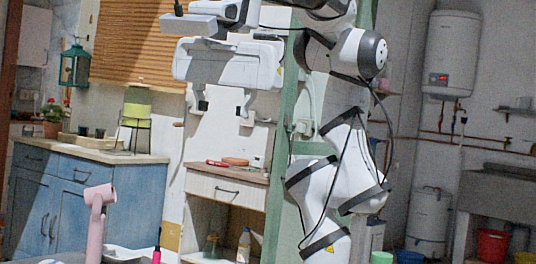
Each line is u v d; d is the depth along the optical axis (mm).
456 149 5975
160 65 3814
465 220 5321
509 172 5649
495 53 5808
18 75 5554
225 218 3541
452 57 5575
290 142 2812
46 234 3765
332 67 1454
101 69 4113
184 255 3283
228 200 3082
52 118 4033
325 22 1306
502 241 5250
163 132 3869
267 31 3326
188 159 3745
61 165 3714
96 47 4159
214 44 1052
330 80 1539
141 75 3903
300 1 1081
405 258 5391
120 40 4032
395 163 5756
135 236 3679
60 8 5816
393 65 5276
